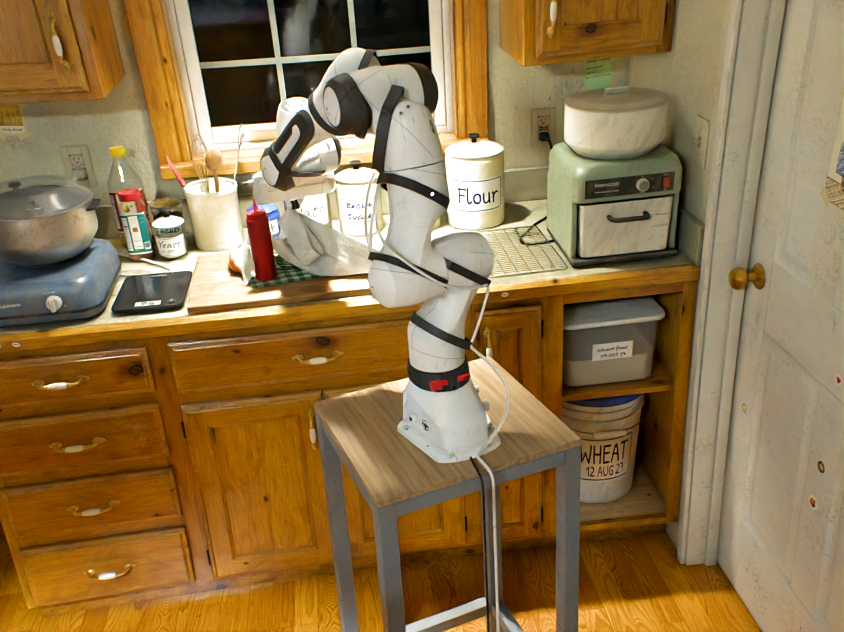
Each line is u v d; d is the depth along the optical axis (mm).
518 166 2735
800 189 1943
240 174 2650
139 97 2527
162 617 2559
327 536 2483
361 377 2297
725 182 2101
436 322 1682
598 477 2628
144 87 2497
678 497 2587
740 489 2387
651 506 2656
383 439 1766
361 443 1758
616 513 2635
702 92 2162
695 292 2298
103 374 2189
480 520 2546
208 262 2412
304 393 2285
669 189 2199
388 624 1720
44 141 2553
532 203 2743
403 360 2266
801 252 1963
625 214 2221
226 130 2665
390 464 1689
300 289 2215
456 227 2589
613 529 2711
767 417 2198
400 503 1616
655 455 2699
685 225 2282
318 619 2504
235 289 2239
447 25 2602
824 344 1903
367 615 2504
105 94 2238
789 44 1933
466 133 2660
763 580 2325
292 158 1878
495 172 2510
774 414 2161
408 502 1623
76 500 2336
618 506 2663
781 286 2051
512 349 2298
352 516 2463
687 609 2463
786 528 2176
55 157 2575
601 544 2704
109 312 2206
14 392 2184
